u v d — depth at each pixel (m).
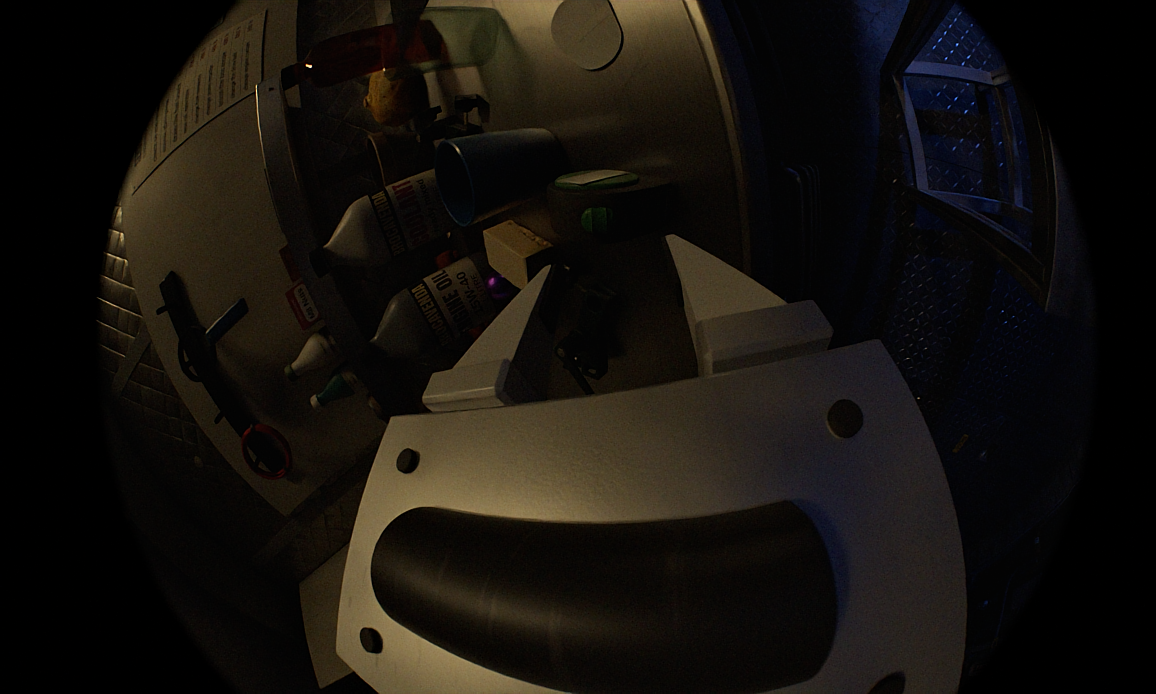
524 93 0.182
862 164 0.468
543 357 0.093
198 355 0.156
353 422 0.464
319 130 0.264
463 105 0.204
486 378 0.068
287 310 0.324
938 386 0.534
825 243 0.702
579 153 0.194
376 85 0.207
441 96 0.250
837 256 0.692
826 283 0.769
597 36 0.113
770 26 0.353
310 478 0.381
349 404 0.454
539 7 0.110
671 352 0.256
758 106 0.185
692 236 0.177
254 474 0.265
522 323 0.087
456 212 0.207
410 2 0.137
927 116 0.207
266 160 0.156
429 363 0.597
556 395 0.531
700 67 0.100
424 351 0.344
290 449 0.325
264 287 0.275
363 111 0.316
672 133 0.140
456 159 0.187
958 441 0.476
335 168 0.327
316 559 0.370
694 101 0.117
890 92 0.255
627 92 0.137
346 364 0.394
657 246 0.202
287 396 0.342
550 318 0.099
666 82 0.118
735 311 0.061
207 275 0.158
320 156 0.292
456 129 0.234
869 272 0.628
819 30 0.266
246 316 0.252
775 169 0.182
